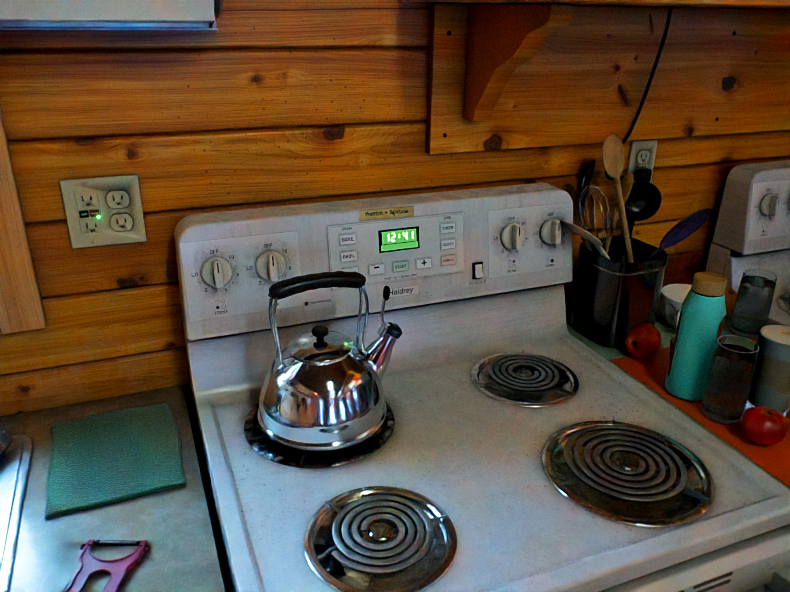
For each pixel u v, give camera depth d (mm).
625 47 1320
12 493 963
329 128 1180
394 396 1166
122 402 1194
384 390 1183
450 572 804
